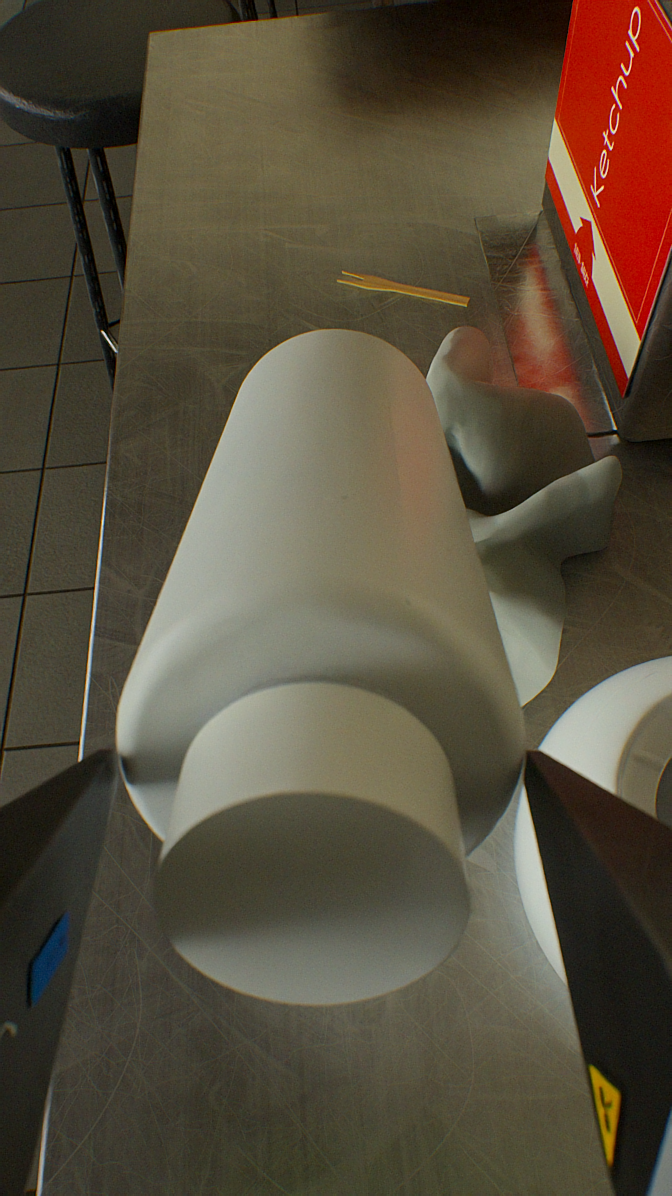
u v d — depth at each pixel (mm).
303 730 108
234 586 122
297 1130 296
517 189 572
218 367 501
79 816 114
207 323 523
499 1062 302
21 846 101
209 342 514
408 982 116
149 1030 316
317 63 679
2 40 1050
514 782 133
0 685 1441
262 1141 295
